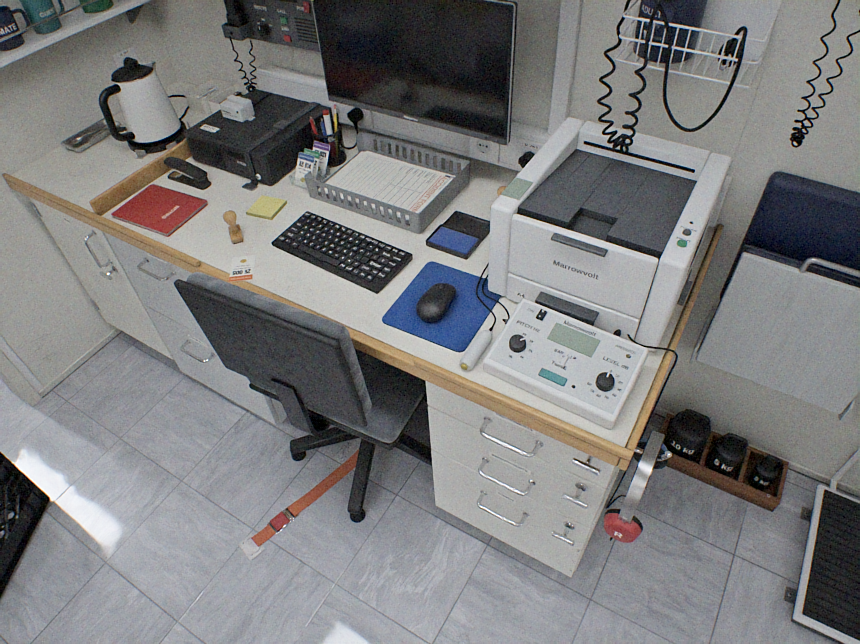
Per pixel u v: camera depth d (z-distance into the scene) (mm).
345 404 1171
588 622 1458
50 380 2043
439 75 1276
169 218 1455
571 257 1046
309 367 1116
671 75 1184
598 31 1204
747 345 1372
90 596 1548
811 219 1169
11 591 1560
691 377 1702
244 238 1402
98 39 1760
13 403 2018
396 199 1446
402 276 1283
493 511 1343
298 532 1659
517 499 1316
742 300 1290
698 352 1477
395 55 1301
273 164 1520
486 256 1316
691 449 1675
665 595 1491
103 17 1628
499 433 1168
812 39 1007
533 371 1044
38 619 1507
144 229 1449
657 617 1455
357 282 1262
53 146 1763
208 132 1575
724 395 1678
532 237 1064
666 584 1510
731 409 1699
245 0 1514
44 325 1951
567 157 1244
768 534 1584
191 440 1886
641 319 1064
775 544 1564
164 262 1493
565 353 1052
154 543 1649
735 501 1657
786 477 1698
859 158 1091
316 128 1536
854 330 1186
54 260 1902
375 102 1423
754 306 1283
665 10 994
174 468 1817
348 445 1850
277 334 1071
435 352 1131
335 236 1358
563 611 1479
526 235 1068
